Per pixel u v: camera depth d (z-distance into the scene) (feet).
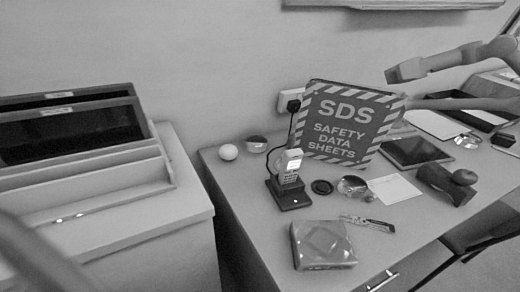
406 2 2.659
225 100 2.520
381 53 3.125
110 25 1.663
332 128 2.450
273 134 3.158
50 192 1.355
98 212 1.488
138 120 1.575
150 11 1.711
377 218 2.187
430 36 3.346
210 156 2.726
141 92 2.069
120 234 1.381
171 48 1.939
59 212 1.415
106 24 1.649
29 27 1.489
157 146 1.567
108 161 1.478
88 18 1.585
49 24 1.520
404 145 3.080
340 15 2.450
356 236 2.025
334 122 2.395
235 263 3.254
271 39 2.284
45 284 0.364
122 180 1.527
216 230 3.895
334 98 2.224
